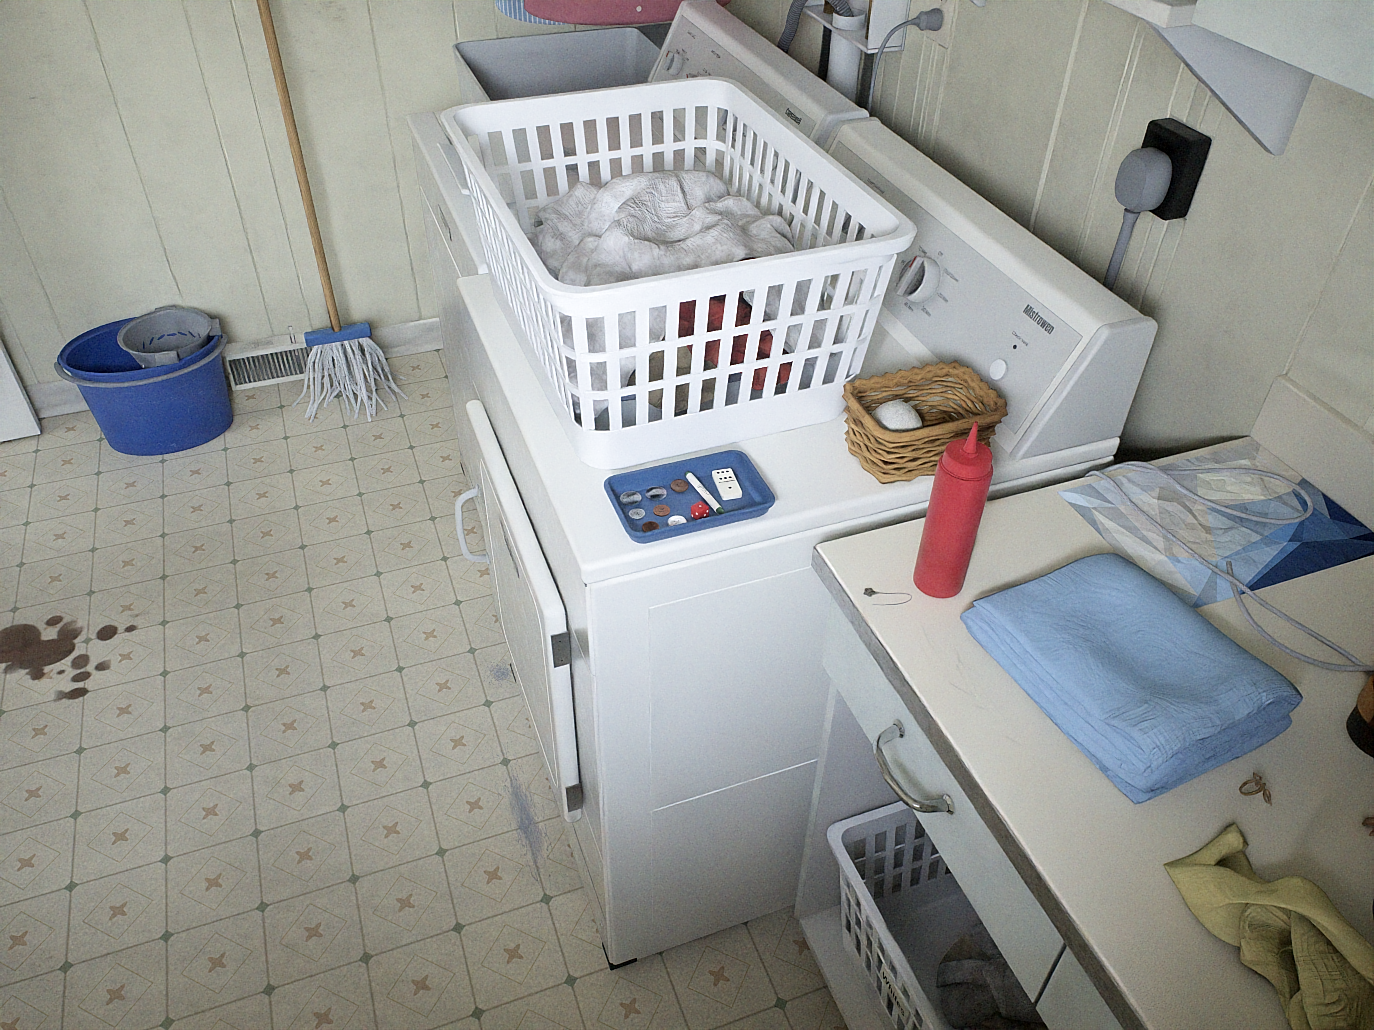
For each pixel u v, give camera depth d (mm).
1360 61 778
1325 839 897
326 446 2796
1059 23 1512
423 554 2486
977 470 1002
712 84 1543
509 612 1690
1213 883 830
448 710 2138
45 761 2028
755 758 1479
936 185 1502
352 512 2596
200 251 2775
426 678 2201
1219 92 1129
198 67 2512
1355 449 1198
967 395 1299
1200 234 1356
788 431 1328
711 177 1471
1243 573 1145
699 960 1753
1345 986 759
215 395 2754
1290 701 944
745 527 1190
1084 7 1460
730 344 1188
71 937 1764
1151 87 1379
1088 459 1331
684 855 1572
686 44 2137
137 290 2779
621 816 1452
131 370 2818
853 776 1468
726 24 2062
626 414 1342
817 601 1310
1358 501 1209
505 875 1864
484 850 1900
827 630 1259
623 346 1254
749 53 1937
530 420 1336
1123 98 1429
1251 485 1261
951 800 1049
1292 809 919
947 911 1695
